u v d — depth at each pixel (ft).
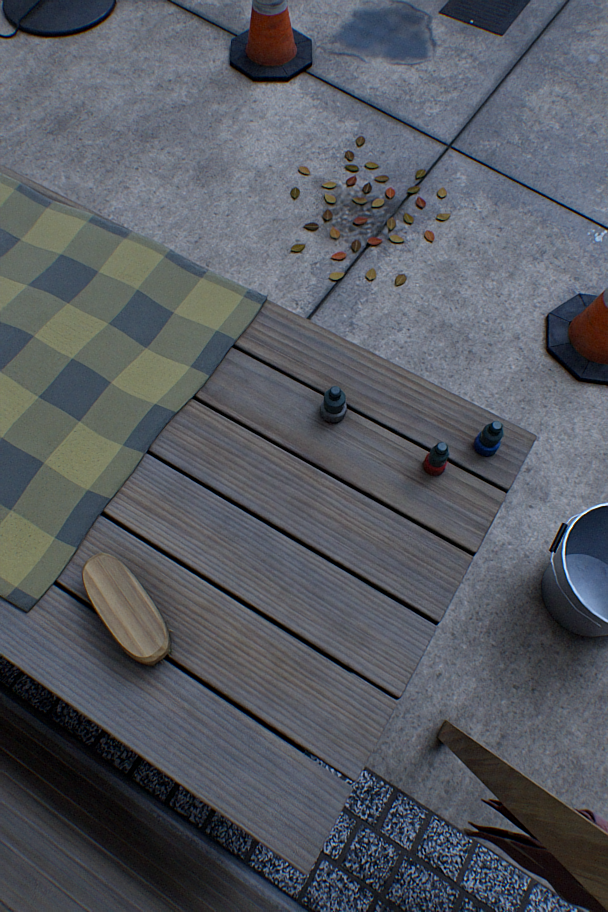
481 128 8.354
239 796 2.550
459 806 5.048
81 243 3.738
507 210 7.746
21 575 2.901
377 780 5.109
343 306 7.108
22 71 8.735
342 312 7.073
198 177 7.923
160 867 3.447
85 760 4.830
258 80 8.682
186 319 3.518
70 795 3.649
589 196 7.859
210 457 3.179
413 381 3.379
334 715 2.681
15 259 3.684
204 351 3.425
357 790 5.077
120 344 3.443
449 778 5.131
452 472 3.159
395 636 2.821
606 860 1.713
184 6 9.390
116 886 2.720
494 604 5.725
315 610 2.865
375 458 3.187
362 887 4.805
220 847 4.875
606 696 5.407
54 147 8.119
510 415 6.545
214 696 2.708
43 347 3.430
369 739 2.644
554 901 4.781
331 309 7.089
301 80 8.719
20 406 3.275
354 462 3.176
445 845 4.924
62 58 8.860
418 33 9.181
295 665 2.764
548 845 2.109
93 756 5.029
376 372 3.400
